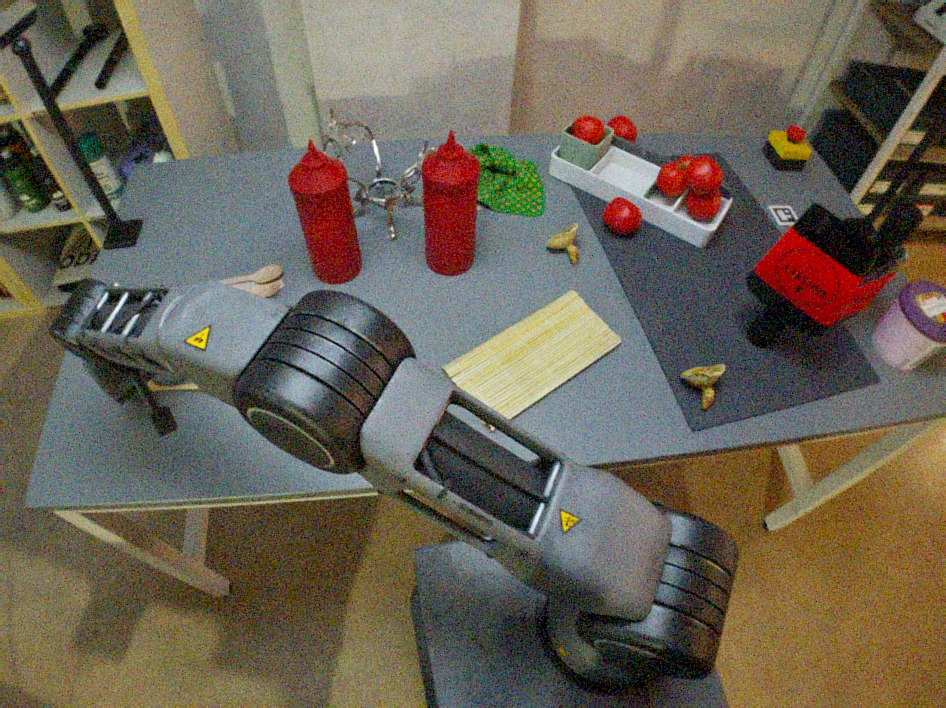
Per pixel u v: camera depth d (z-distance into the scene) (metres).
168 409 0.590
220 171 0.994
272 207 0.940
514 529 0.348
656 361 0.790
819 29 1.657
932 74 1.331
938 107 1.566
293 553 1.302
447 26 1.313
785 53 1.736
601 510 0.367
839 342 0.820
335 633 1.205
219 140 1.525
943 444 1.523
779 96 1.891
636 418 0.737
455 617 0.567
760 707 1.129
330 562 1.295
